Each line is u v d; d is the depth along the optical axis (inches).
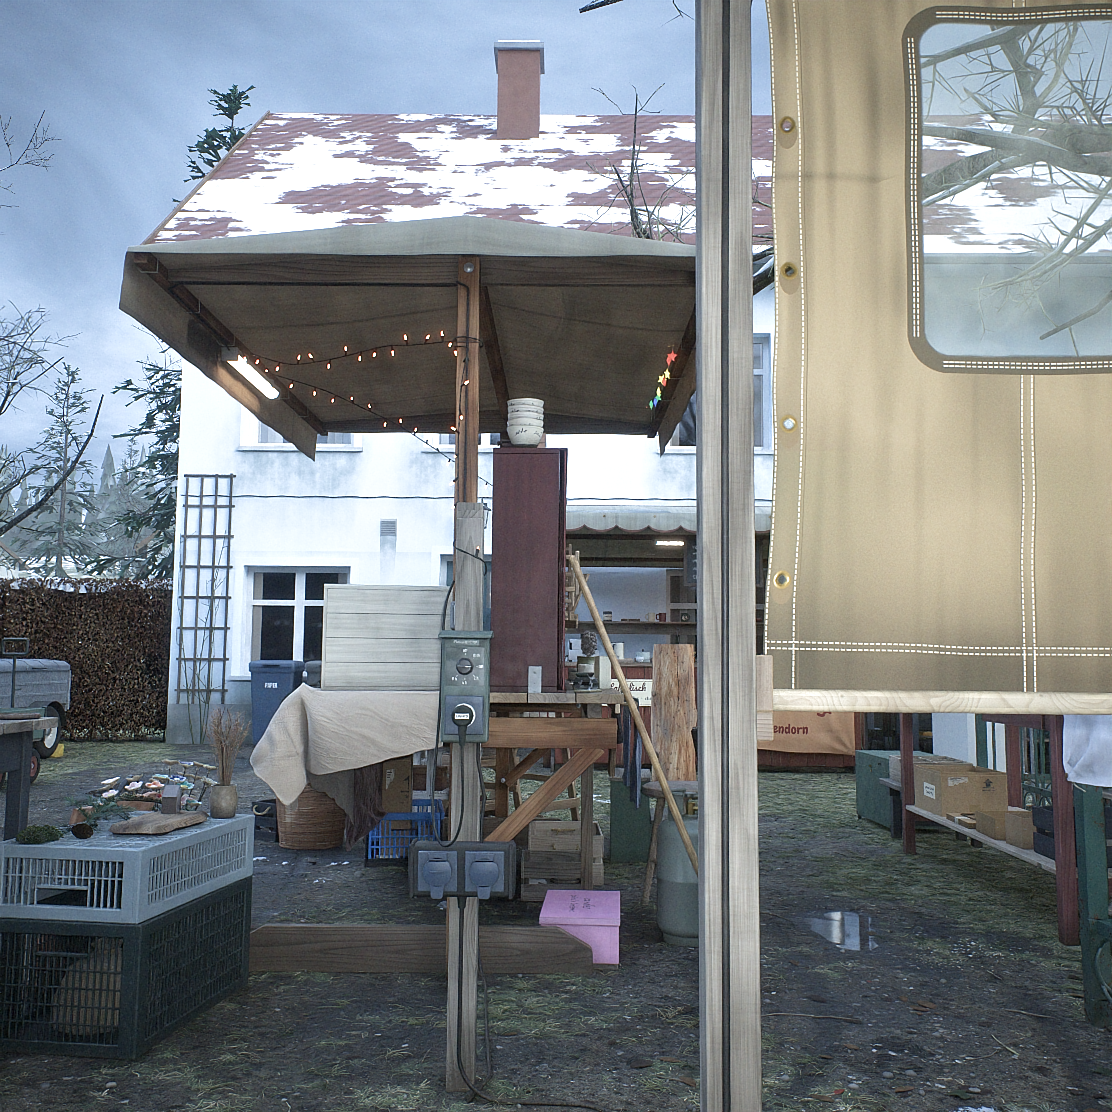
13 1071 97.89
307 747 130.52
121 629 469.78
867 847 217.73
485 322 160.42
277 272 136.92
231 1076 96.63
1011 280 209.29
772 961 134.53
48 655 466.29
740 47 51.43
